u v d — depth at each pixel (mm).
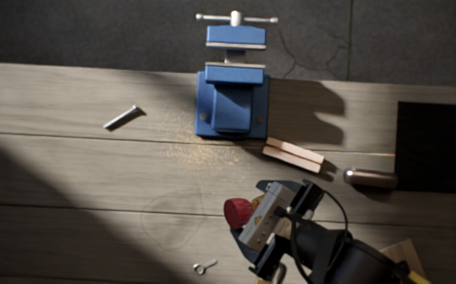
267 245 726
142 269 1112
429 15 2009
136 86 1112
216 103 1037
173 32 2009
